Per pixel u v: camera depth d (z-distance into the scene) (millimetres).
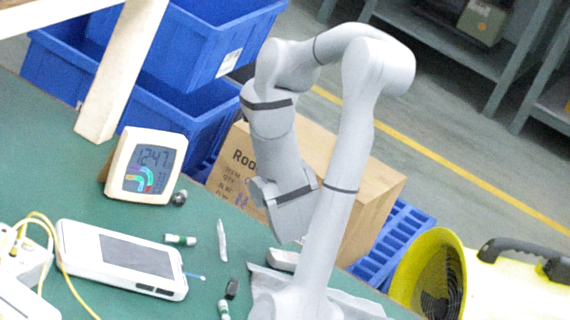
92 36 4024
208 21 4422
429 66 6195
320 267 1974
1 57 4558
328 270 1982
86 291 2099
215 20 4414
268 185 2235
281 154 2197
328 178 1963
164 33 3944
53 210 2260
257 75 2143
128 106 3909
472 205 5071
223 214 2480
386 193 3859
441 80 6100
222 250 2361
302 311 1976
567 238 5163
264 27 4299
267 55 2120
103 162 2466
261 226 2499
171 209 2420
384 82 1923
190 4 4430
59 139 2473
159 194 2398
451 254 3829
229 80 4185
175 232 2357
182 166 3991
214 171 3879
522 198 5319
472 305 3591
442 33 6119
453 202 5025
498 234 4944
